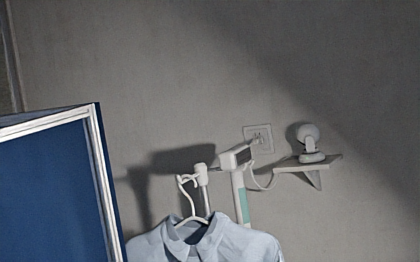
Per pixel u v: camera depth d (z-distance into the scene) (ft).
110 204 4.919
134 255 6.911
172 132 7.930
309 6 7.105
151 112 7.992
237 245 6.464
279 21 7.251
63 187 5.116
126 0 7.889
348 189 7.253
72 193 5.104
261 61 7.396
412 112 6.876
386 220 7.148
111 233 4.902
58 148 5.083
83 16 8.136
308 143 6.946
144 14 7.830
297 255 7.586
